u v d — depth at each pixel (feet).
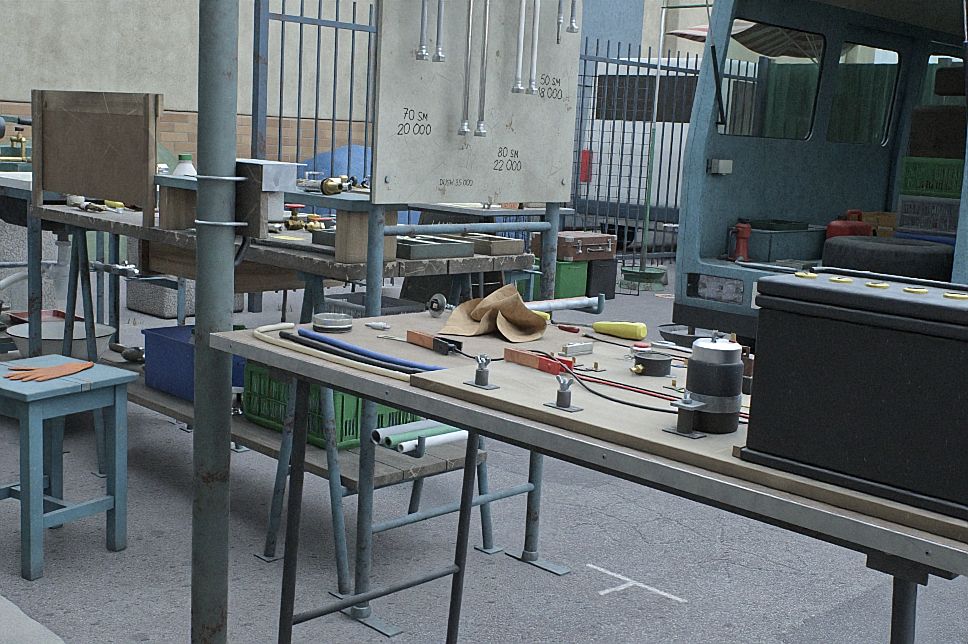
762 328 3.766
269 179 5.861
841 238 15.954
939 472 3.391
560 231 27.230
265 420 10.058
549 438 4.292
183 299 13.218
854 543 3.588
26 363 9.405
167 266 10.934
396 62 7.740
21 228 18.061
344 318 6.213
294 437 5.931
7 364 9.331
